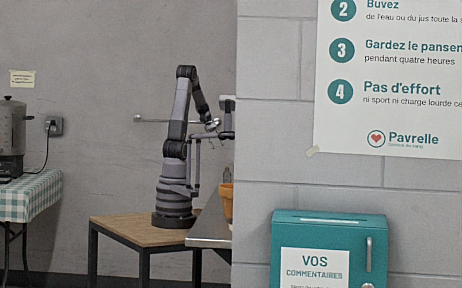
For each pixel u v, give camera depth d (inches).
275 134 107.80
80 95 270.25
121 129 268.71
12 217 239.72
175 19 266.28
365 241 100.26
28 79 272.24
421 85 105.43
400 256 106.02
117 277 269.18
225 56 264.45
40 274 272.26
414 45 105.47
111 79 268.96
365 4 106.18
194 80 206.75
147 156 267.76
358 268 100.38
